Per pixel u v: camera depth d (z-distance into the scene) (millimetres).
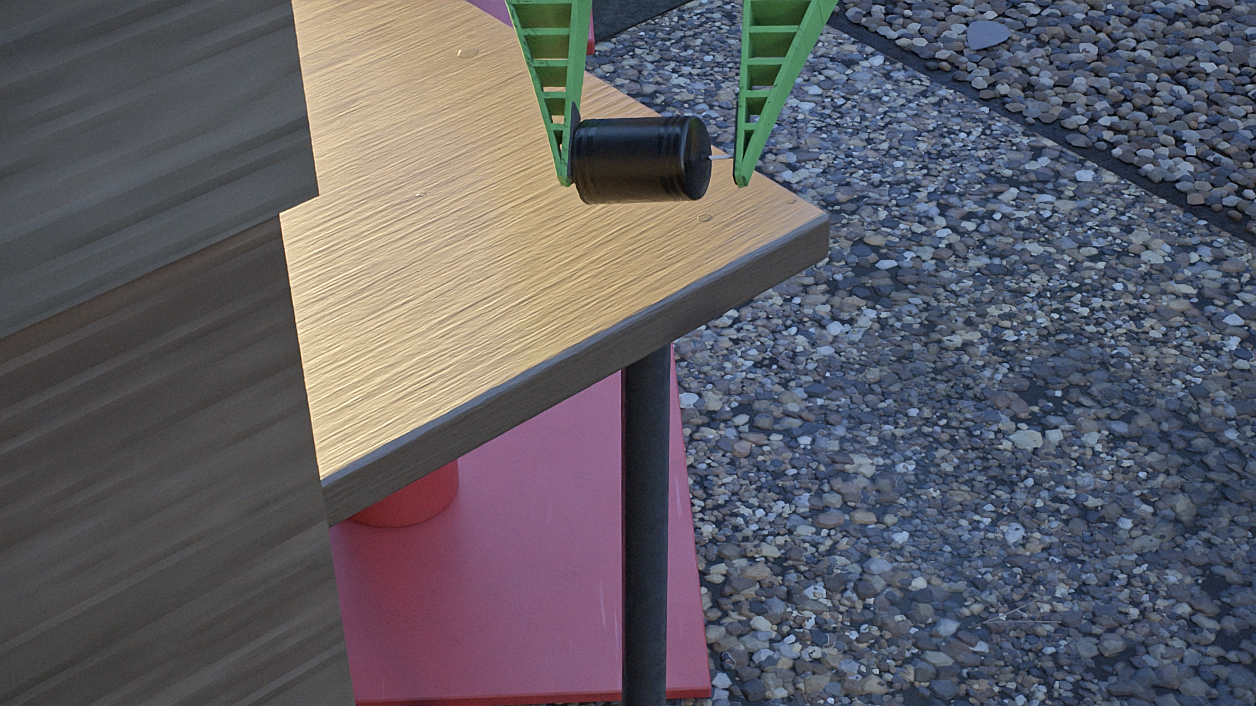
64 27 196
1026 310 2151
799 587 1849
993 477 1958
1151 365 2084
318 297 947
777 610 1827
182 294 228
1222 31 2563
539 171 1024
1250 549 1886
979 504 1930
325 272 961
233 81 211
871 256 2221
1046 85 2467
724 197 1007
